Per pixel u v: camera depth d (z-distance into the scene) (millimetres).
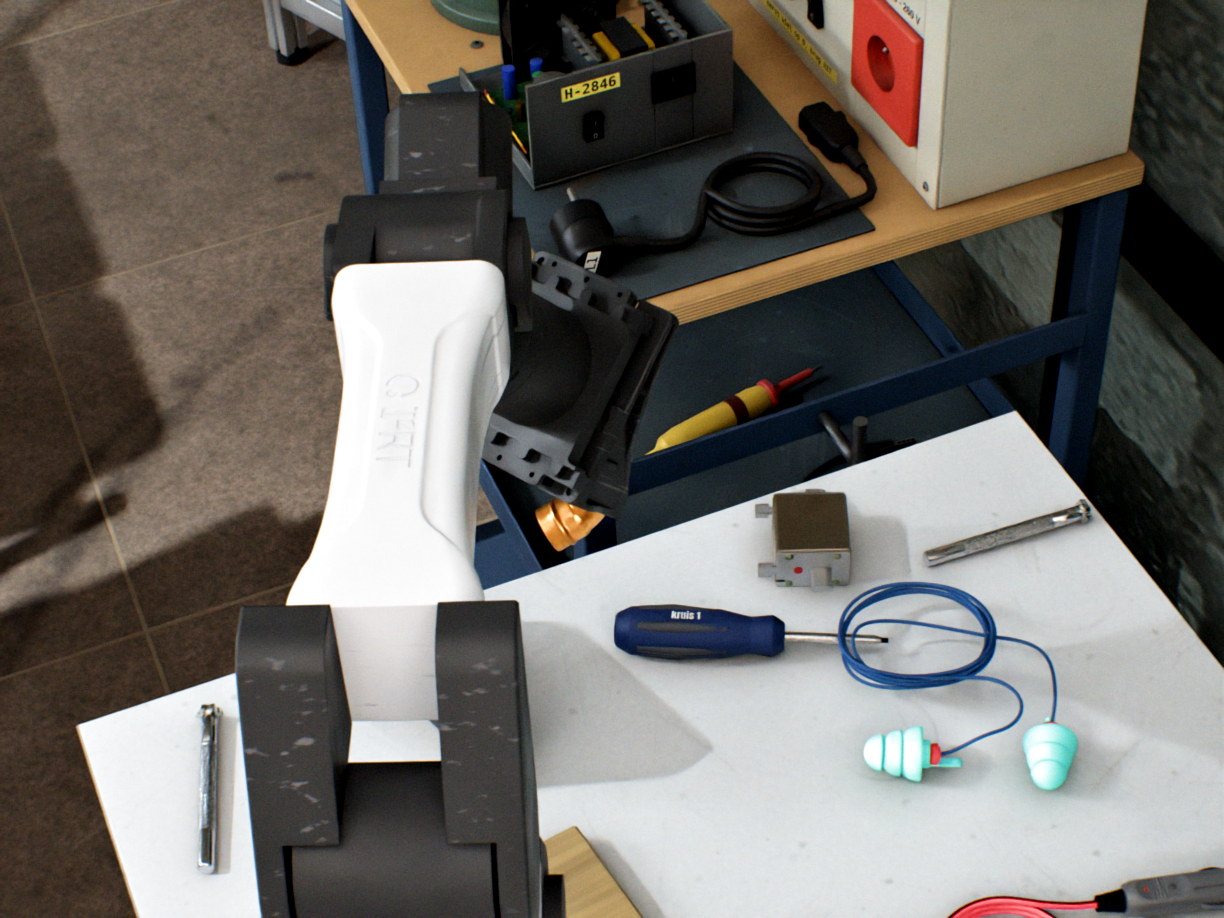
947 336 1824
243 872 1157
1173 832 1151
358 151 2854
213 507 2386
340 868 697
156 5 3146
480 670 674
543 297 1015
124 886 2023
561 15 1496
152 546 2346
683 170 1461
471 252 836
